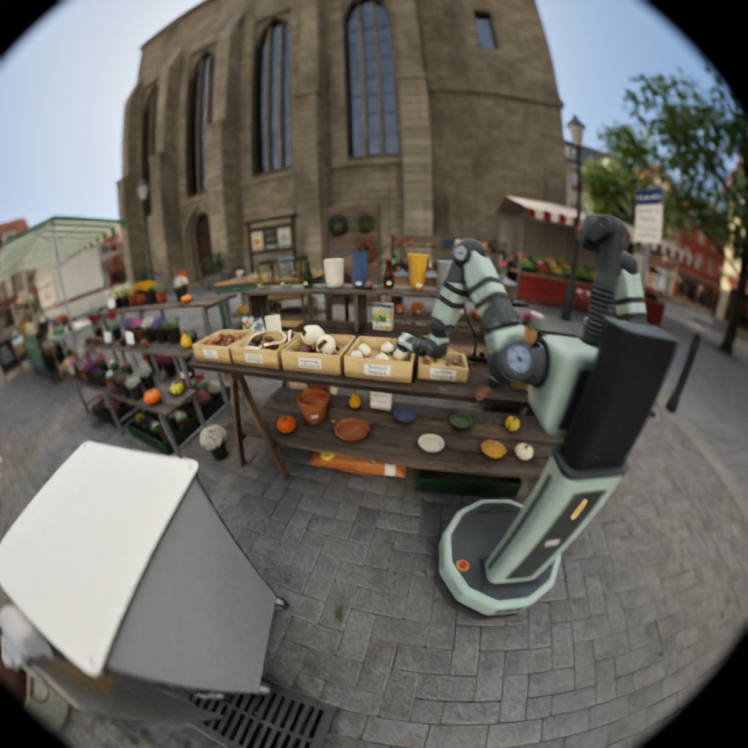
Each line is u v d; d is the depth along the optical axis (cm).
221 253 891.5
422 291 135.3
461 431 145.5
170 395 154.7
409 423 155.1
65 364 244.1
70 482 37.4
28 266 290.5
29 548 19.9
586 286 502.3
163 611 28.5
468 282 62.3
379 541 115.3
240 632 50.6
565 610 65.4
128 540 30.0
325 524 125.0
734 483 62.6
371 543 114.7
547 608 69.5
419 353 85.6
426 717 41.1
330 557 108.2
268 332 133.2
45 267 354.1
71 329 236.5
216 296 187.2
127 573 24.9
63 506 31.4
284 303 588.6
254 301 164.1
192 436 167.4
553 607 68.9
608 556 79.4
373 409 169.3
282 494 142.6
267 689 49.1
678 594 39.2
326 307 431.6
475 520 96.4
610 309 42.9
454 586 75.3
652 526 81.1
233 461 164.7
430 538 114.3
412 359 97.5
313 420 154.4
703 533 55.1
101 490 37.9
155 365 215.5
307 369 108.6
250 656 50.8
